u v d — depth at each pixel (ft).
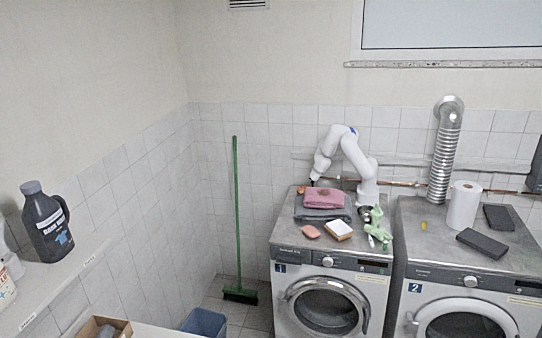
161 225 6.498
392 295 6.493
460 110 5.631
